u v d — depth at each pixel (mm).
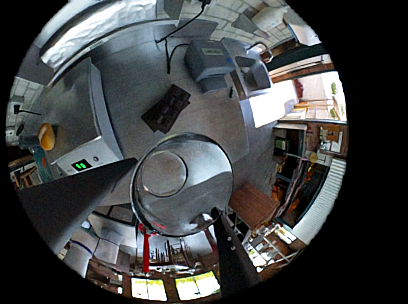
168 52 277
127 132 284
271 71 878
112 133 254
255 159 1543
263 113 1486
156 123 264
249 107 1398
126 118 280
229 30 242
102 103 229
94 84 190
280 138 1520
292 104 1867
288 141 1229
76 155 183
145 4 64
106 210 1143
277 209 661
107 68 245
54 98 124
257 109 1442
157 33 224
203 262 1509
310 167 753
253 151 1506
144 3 60
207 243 1737
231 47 354
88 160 207
